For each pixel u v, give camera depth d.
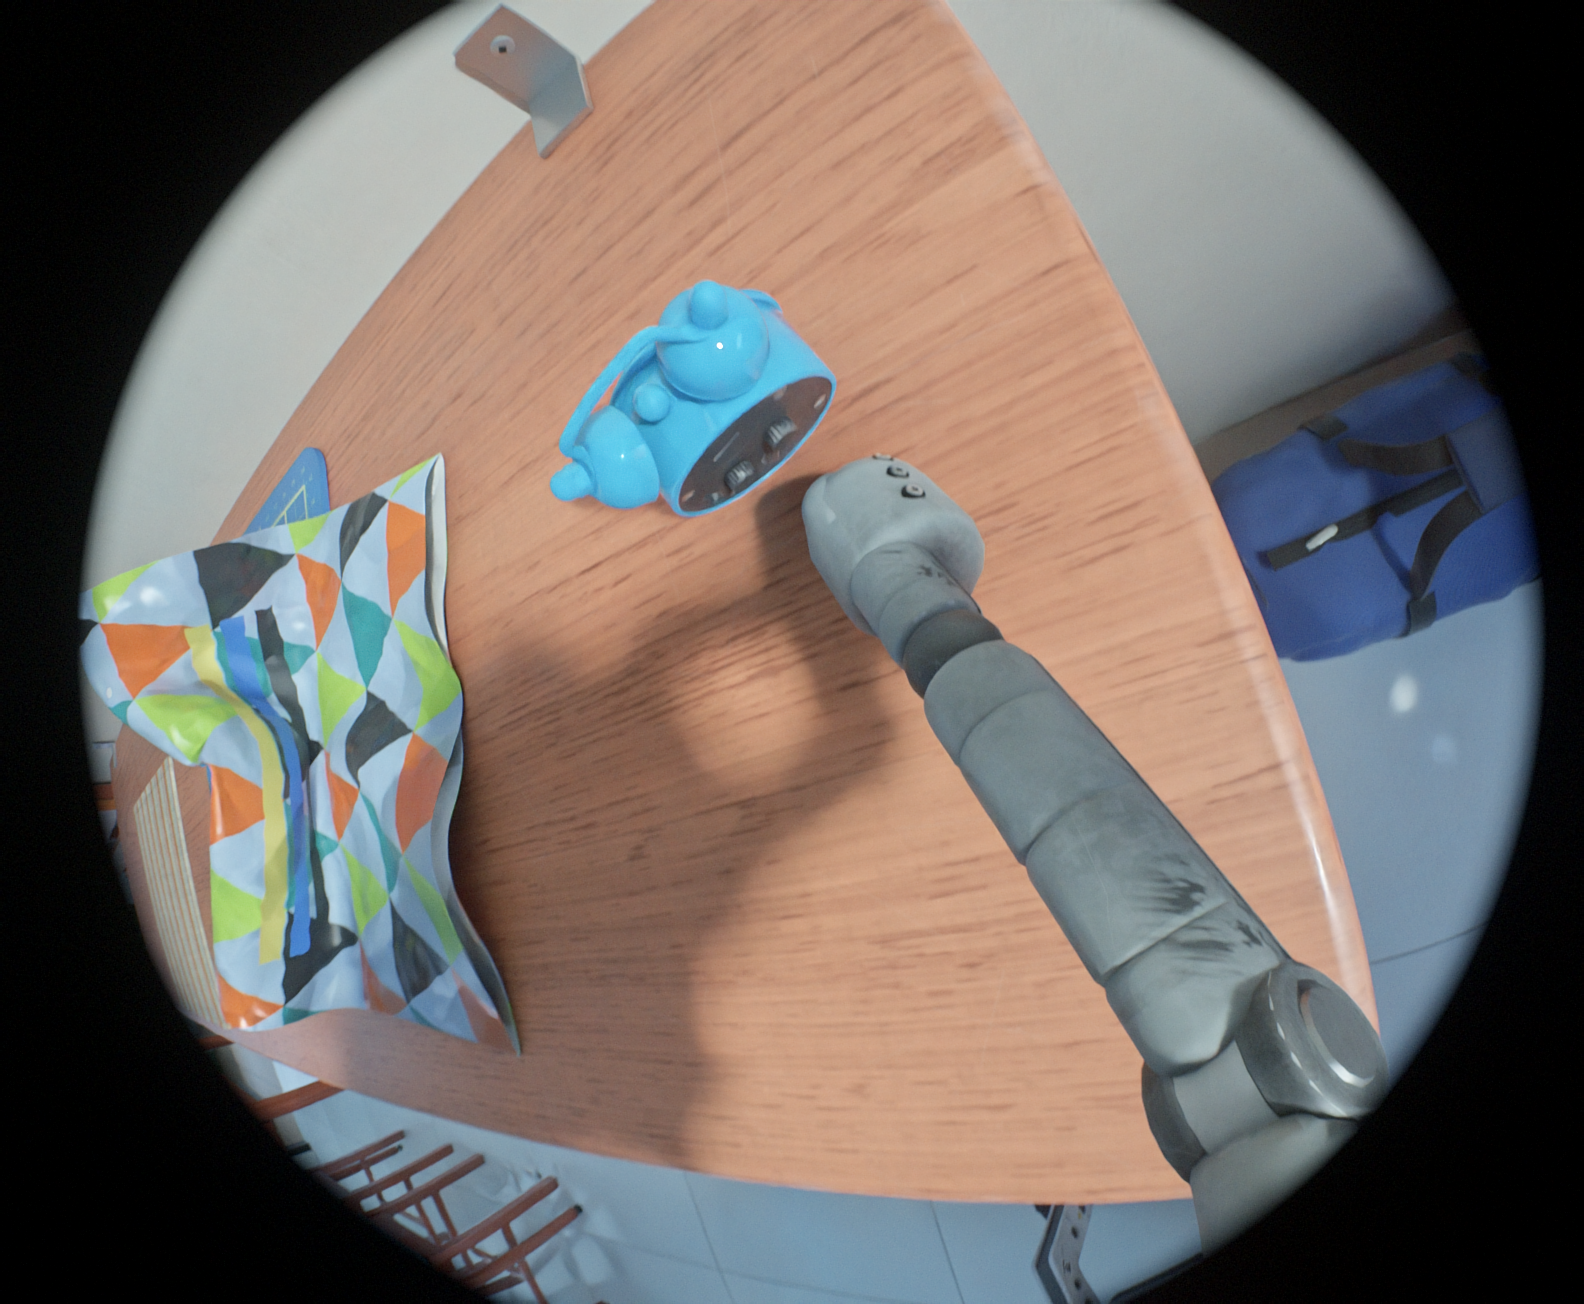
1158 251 0.380
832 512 0.096
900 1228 1.028
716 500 0.129
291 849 0.224
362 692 0.236
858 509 0.092
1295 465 0.584
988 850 0.120
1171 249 0.381
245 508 0.321
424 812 0.190
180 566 0.208
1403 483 0.532
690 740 0.156
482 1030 0.199
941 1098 0.124
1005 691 0.065
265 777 0.217
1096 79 0.241
